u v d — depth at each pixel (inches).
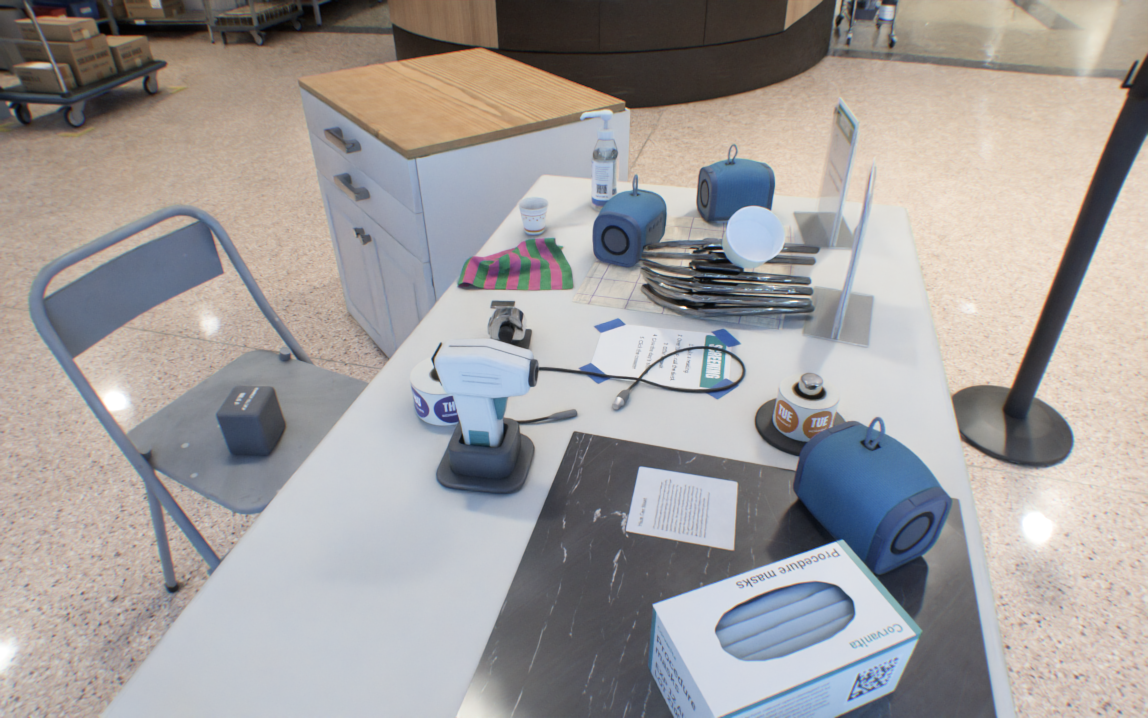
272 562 28.99
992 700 23.60
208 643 26.00
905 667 24.74
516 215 55.77
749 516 30.44
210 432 52.78
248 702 24.15
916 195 130.47
